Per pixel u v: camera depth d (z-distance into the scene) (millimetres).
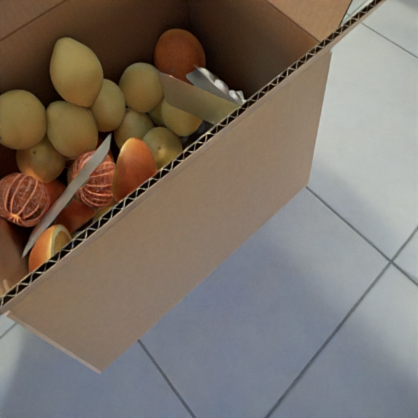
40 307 336
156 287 462
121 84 568
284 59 475
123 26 542
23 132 464
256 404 475
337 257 545
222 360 499
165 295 492
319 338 501
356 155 612
